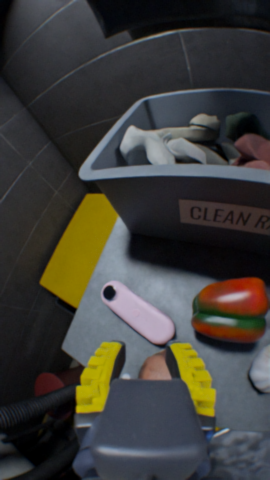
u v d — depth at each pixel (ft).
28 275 2.084
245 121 0.610
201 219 0.548
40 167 1.912
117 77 0.922
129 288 0.760
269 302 0.345
